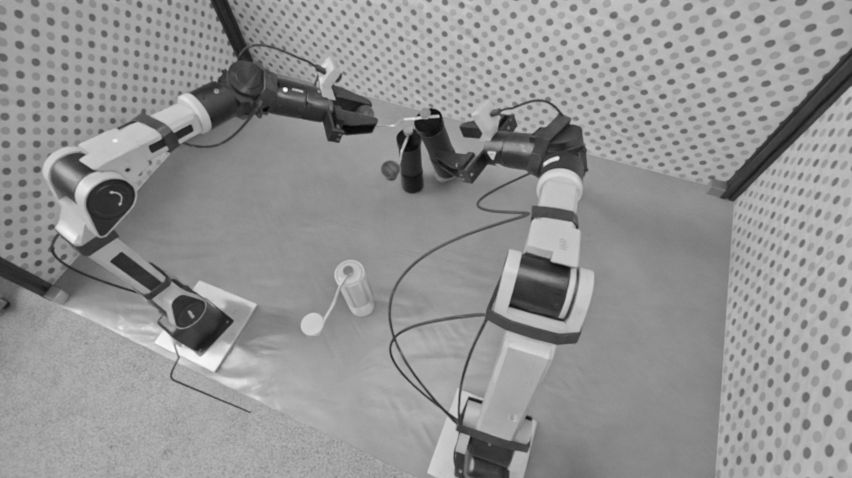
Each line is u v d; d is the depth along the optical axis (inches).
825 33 26.44
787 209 29.62
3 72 29.57
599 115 37.58
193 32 42.60
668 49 30.84
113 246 23.19
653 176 39.89
